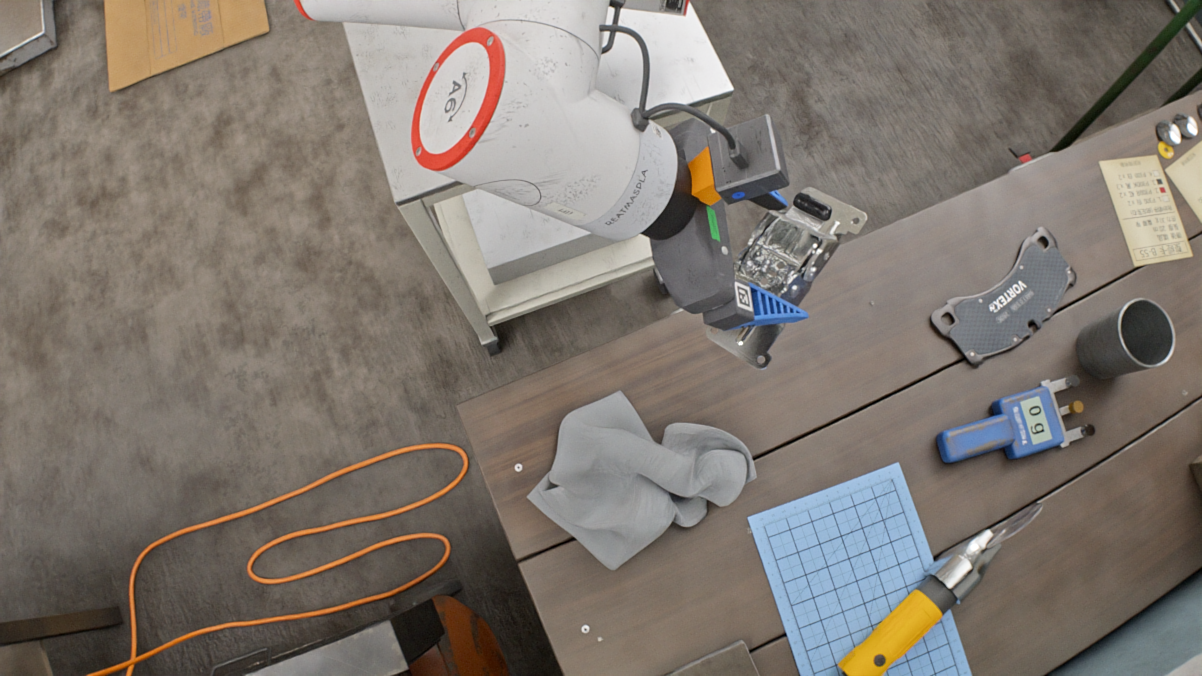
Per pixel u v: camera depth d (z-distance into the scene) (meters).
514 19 0.381
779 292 0.575
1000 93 1.818
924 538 0.772
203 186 1.753
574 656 0.746
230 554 1.531
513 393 0.816
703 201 0.483
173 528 1.544
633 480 0.776
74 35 1.883
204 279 1.691
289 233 1.719
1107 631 0.742
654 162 0.432
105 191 1.753
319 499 1.563
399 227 1.721
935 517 0.780
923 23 1.870
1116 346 0.747
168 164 1.770
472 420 0.809
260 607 1.503
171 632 1.485
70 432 1.596
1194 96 0.921
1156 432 0.800
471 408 0.812
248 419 1.607
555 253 1.407
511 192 0.402
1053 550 0.768
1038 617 0.749
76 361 1.640
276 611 1.501
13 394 1.618
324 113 1.800
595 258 1.469
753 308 0.512
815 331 0.833
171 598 1.504
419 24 0.432
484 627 1.271
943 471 0.792
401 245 1.710
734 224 1.721
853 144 1.775
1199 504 0.776
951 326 0.827
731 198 0.461
